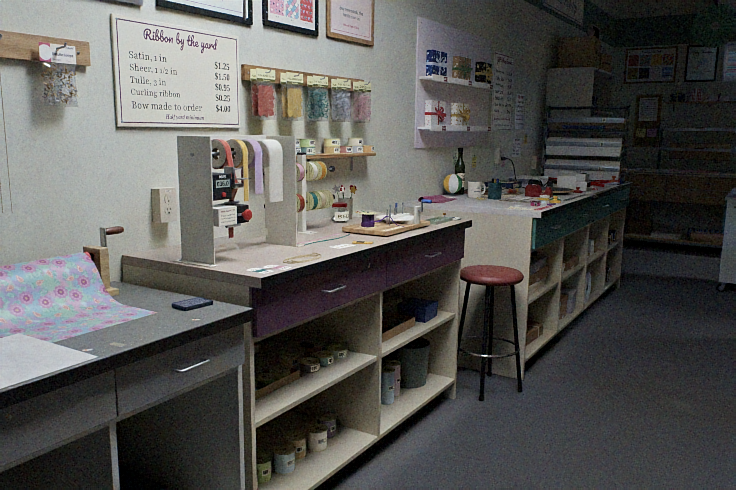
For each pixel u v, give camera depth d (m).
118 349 1.469
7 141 1.787
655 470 2.596
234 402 1.889
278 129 2.745
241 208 2.027
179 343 1.596
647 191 7.290
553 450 2.749
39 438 1.338
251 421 1.939
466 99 4.306
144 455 2.148
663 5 7.450
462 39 4.157
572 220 3.984
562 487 2.464
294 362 2.438
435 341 3.266
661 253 7.285
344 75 3.113
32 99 1.834
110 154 2.067
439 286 3.208
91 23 1.964
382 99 3.430
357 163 3.290
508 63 4.895
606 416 3.084
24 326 1.619
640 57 7.646
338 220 2.910
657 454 2.725
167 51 2.199
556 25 5.811
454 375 3.238
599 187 4.858
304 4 2.791
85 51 1.936
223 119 2.452
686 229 7.666
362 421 2.650
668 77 7.523
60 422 1.375
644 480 2.520
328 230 2.704
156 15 2.161
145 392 1.560
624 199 5.160
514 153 5.225
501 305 3.526
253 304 1.879
